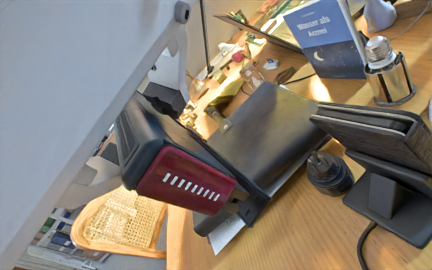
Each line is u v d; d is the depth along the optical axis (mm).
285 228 301
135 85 56
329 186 257
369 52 254
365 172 255
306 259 256
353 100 346
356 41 307
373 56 256
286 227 301
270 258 291
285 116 347
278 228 309
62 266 3186
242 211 103
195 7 1308
